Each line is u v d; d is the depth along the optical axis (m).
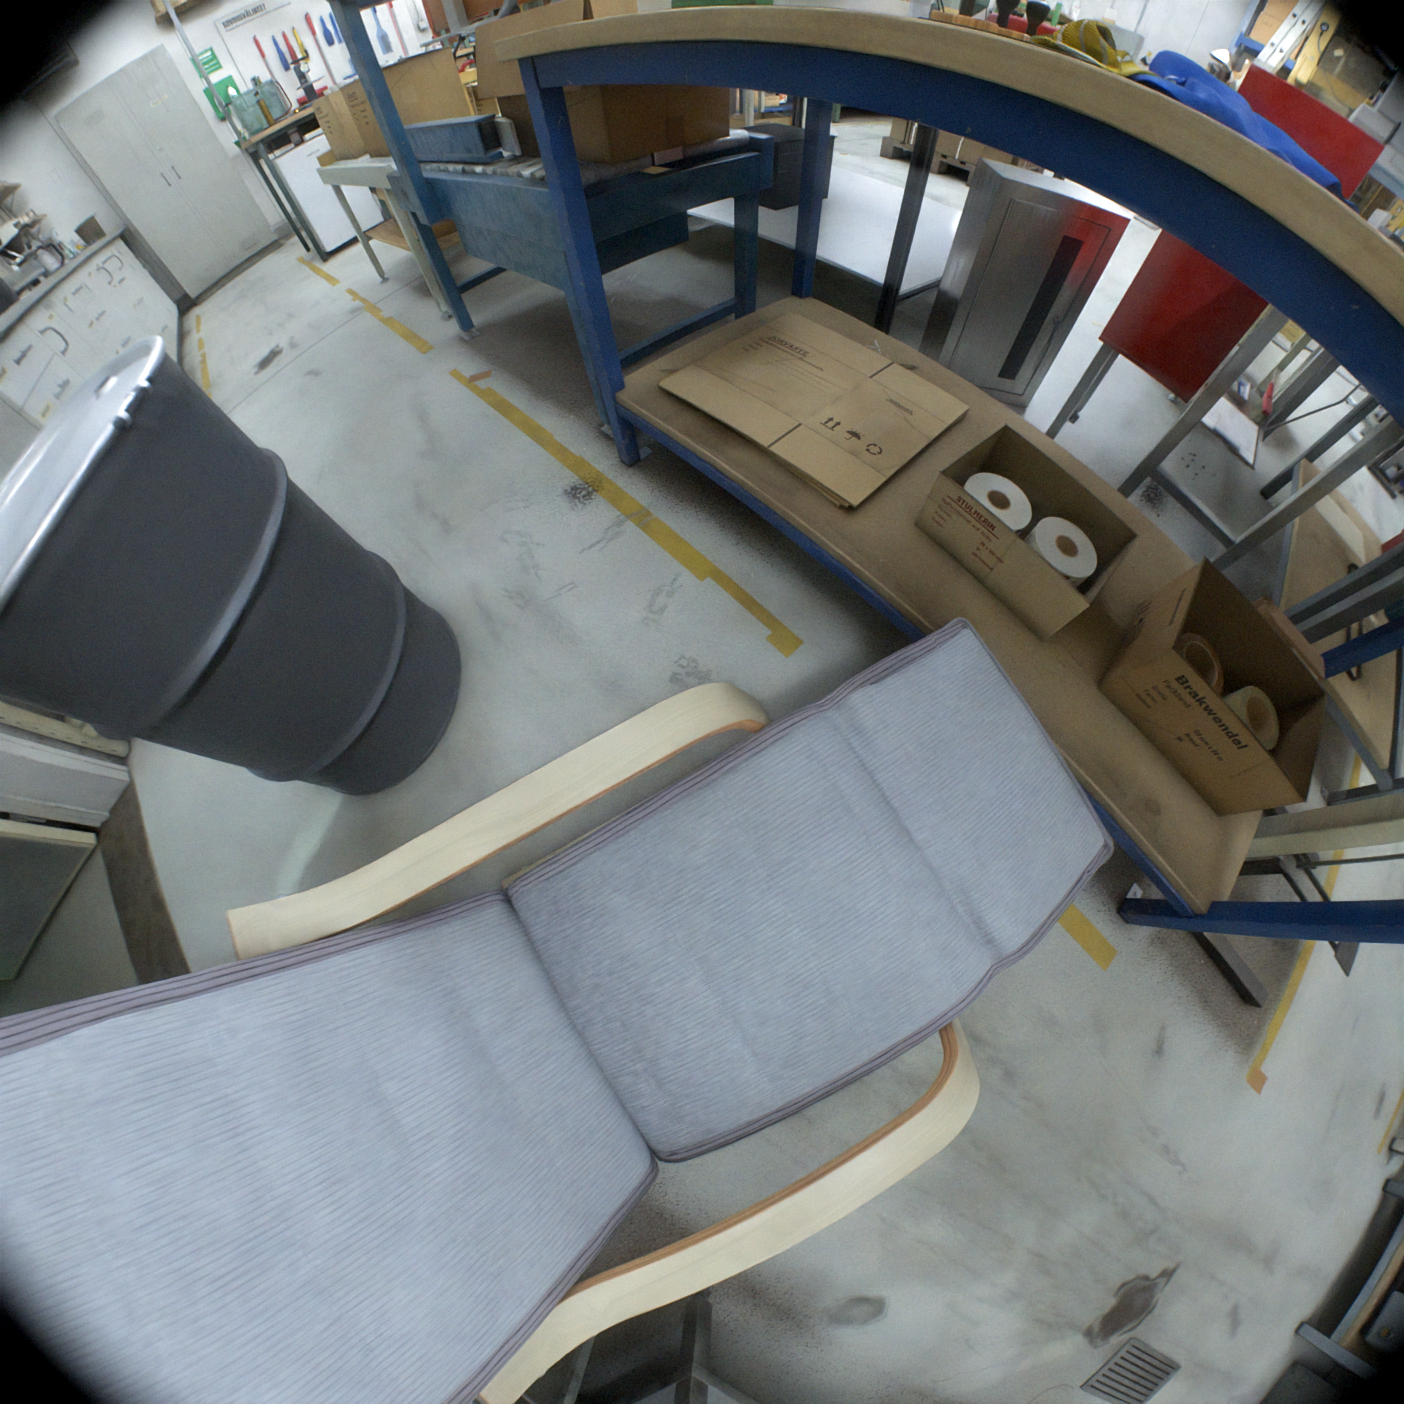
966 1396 0.409
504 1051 0.388
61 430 0.282
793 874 0.477
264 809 0.839
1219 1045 0.629
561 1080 0.406
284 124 1.084
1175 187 0.135
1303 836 0.535
